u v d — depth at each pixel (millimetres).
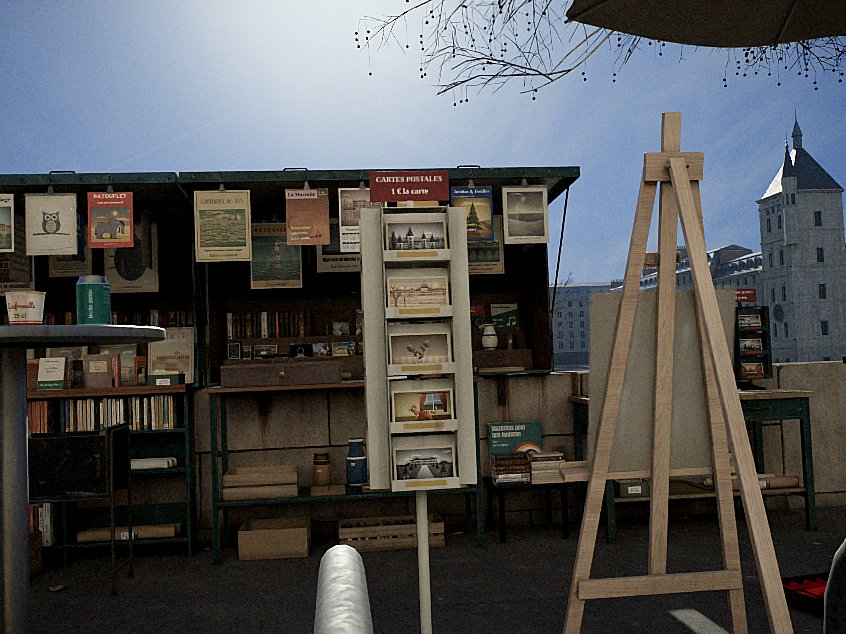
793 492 4587
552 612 3207
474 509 4836
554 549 4226
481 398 4875
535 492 4880
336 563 792
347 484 4640
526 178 4424
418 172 2158
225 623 3227
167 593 3686
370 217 2058
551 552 4165
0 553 1603
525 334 5435
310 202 4065
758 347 4758
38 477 3688
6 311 5136
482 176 4192
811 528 4424
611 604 3279
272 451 4731
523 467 4491
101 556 4465
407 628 3083
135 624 3259
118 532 4361
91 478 3712
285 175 4088
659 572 2240
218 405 4713
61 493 3695
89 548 4587
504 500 4421
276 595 3587
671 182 2071
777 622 1614
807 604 3106
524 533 4626
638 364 2161
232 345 4956
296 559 4225
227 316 5128
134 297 5233
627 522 4814
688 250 1939
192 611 3402
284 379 4251
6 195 3915
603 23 2955
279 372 4250
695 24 2982
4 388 1616
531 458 4496
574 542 4363
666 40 3055
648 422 2190
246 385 4229
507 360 5123
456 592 3527
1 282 4552
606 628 2999
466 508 4705
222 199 4023
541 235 4181
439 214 2076
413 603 3393
